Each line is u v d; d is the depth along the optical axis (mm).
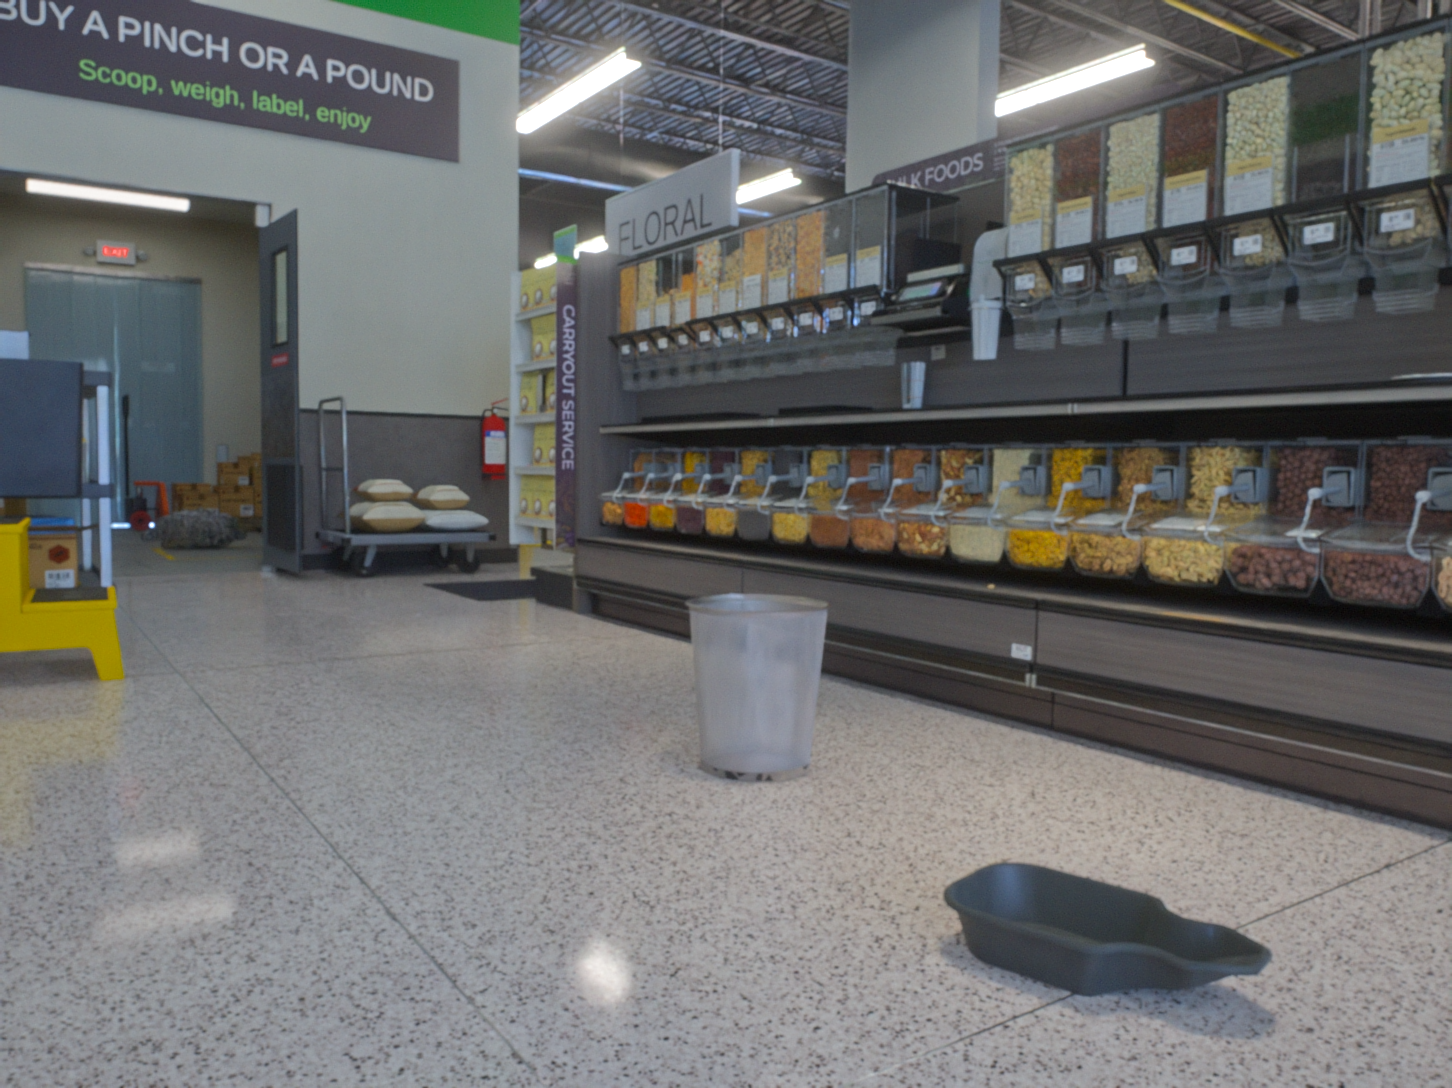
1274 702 2116
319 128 6229
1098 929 1456
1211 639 2224
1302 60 2211
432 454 6756
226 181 5997
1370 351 2229
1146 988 1289
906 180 3675
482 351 6895
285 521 5811
